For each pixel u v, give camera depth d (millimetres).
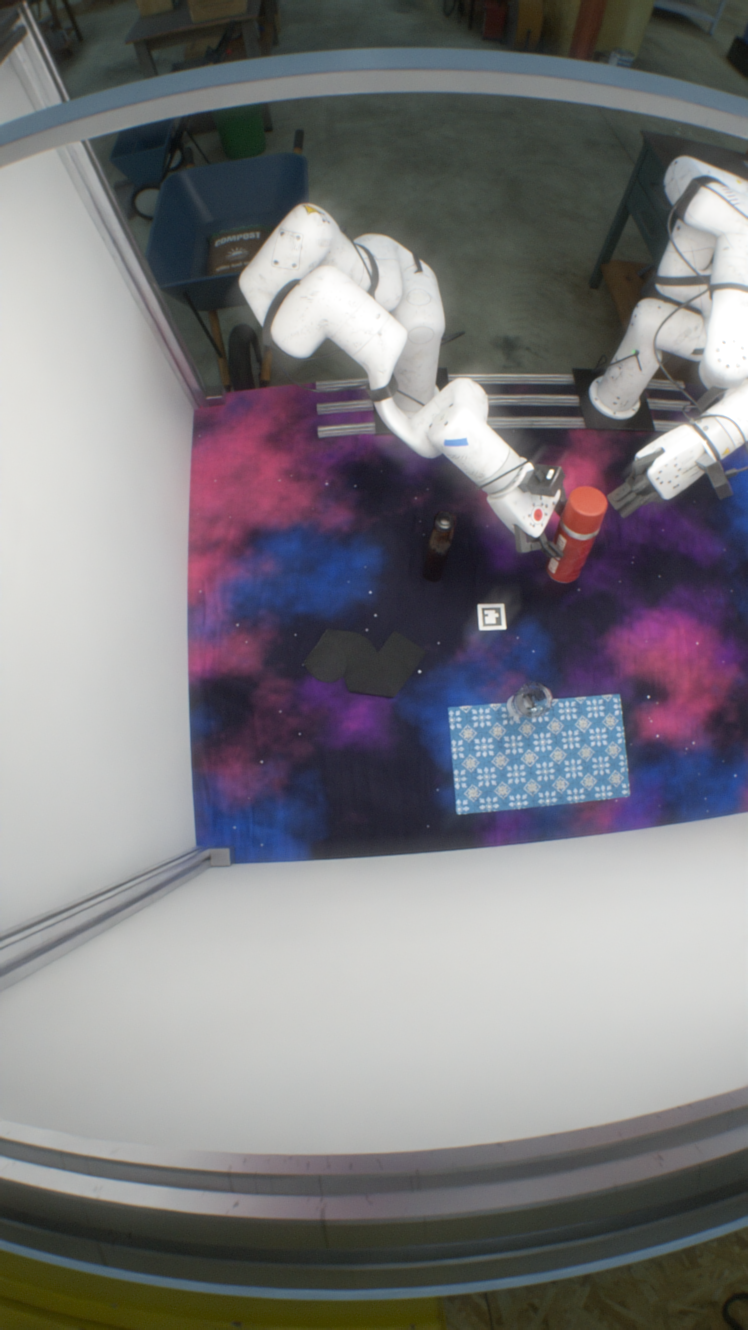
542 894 677
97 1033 339
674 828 1017
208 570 1142
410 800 1076
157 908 715
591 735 1088
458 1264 132
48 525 611
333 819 1072
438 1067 296
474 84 196
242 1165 165
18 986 410
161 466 998
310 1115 252
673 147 1390
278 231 640
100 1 3172
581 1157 160
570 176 2430
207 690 1107
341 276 640
